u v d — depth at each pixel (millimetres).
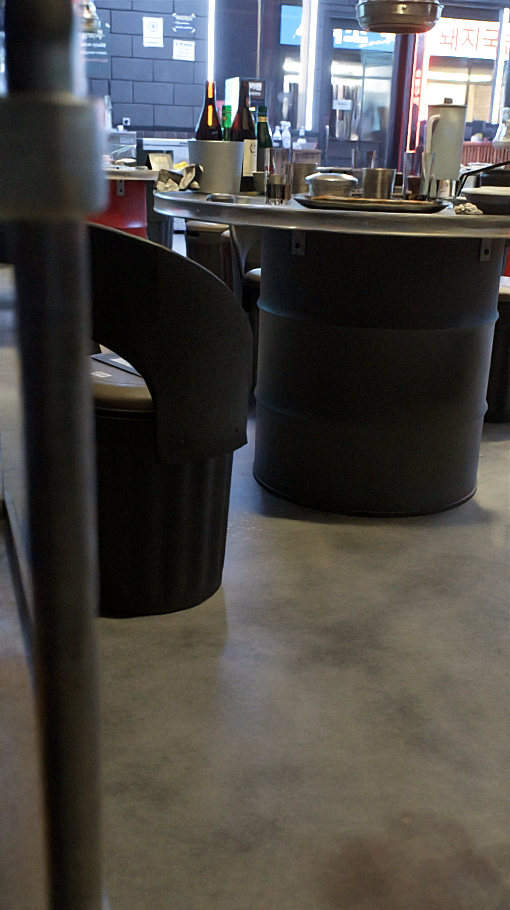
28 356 306
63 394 309
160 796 1189
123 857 1086
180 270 1375
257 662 1505
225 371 1498
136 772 1233
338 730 1336
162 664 1490
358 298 1963
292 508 2152
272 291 2114
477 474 2420
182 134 8902
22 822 535
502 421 2882
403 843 1122
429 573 1842
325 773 1243
